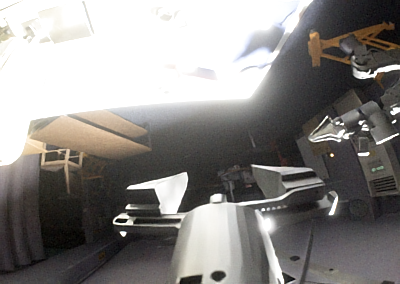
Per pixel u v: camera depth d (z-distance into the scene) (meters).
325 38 1.141
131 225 0.117
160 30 0.307
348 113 0.348
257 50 0.401
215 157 3.822
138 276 1.809
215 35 0.341
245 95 0.619
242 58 0.426
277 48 0.398
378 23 0.862
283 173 0.118
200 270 0.055
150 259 2.554
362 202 1.998
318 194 0.104
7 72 0.136
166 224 0.122
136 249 3.281
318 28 1.036
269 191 0.147
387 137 0.269
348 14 0.849
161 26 0.297
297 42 1.202
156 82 0.473
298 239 2.291
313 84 1.889
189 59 0.407
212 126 2.735
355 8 0.775
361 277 0.731
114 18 0.253
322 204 0.104
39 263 1.329
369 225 1.693
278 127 3.303
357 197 2.132
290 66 1.522
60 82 0.374
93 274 1.779
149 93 0.517
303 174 0.115
